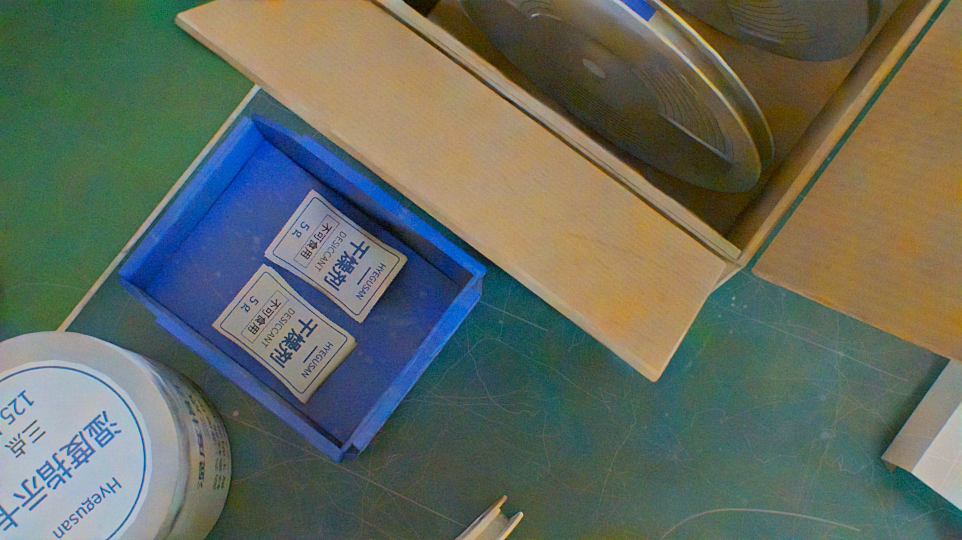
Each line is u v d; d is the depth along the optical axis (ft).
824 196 1.662
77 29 4.948
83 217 4.857
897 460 2.237
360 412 2.306
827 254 1.611
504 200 1.516
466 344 2.336
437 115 1.585
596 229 1.575
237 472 2.305
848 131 2.390
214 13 1.496
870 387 2.331
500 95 1.735
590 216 1.592
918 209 1.568
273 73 1.465
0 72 4.925
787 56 2.281
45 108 4.909
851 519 2.302
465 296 2.099
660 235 1.648
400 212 2.115
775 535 2.297
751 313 2.347
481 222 1.455
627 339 1.429
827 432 2.321
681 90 1.928
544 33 2.091
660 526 2.298
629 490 2.305
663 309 1.516
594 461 2.311
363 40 1.631
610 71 2.041
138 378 1.915
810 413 2.325
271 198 2.354
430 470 2.307
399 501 2.300
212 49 1.457
